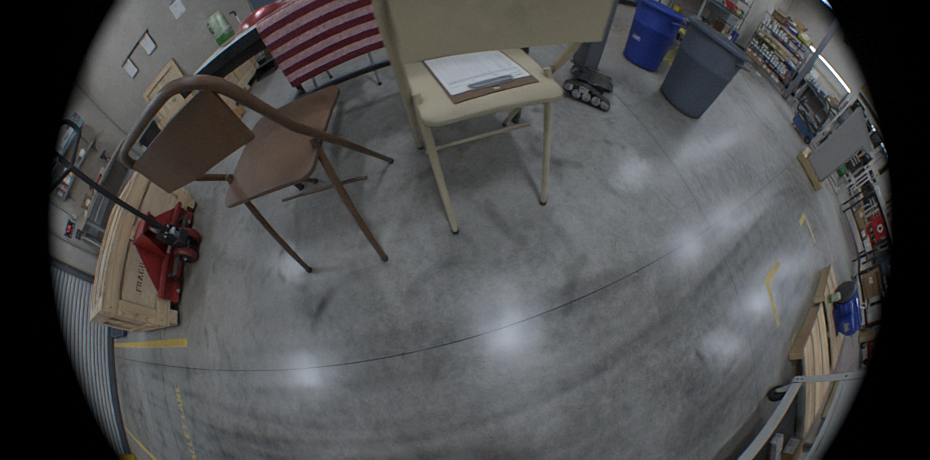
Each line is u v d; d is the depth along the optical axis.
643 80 1.251
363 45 0.503
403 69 0.347
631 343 0.642
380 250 0.764
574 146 0.983
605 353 0.640
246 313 0.735
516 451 0.529
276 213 0.935
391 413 0.598
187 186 1.168
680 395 0.524
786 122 1.296
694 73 0.838
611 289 0.726
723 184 0.874
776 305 0.553
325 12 0.371
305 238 0.870
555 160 0.954
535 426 0.563
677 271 0.723
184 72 1.241
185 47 0.996
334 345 0.694
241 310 0.740
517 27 0.256
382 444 0.547
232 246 0.878
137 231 0.460
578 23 0.266
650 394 0.553
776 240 0.695
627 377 0.595
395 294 0.765
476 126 1.054
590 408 0.568
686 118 1.090
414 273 0.792
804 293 0.505
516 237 0.825
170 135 0.152
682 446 0.421
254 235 0.895
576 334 0.677
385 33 0.247
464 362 0.667
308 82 1.453
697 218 0.805
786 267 0.615
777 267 0.632
